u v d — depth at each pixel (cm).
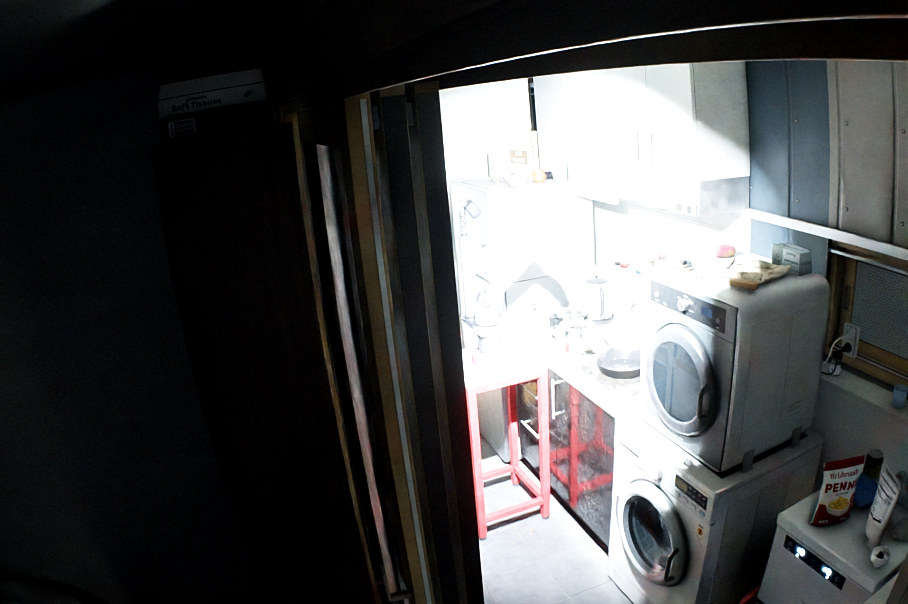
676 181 233.4
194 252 115.9
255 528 135.0
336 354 141.2
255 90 116.3
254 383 126.7
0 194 143.8
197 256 116.3
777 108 206.5
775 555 161.0
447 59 35.0
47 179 148.7
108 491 176.5
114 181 156.5
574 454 277.4
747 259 192.2
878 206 170.6
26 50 100.6
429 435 89.4
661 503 199.8
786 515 157.2
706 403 178.6
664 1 16.6
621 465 229.5
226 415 126.2
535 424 316.0
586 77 275.1
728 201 228.2
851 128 174.6
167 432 179.5
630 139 253.6
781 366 175.6
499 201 308.5
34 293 154.6
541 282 327.5
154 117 156.2
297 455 134.1
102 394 169.2
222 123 114.0
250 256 120.1
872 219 174.2
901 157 156.8
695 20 15.6
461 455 92.3
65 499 171.4
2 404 157.1
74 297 159.7
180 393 178.2
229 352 123.3
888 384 177.8
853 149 176.0
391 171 78.0
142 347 170.8
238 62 160.6
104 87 148.5
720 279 184.5
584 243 330.6
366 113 74.8
